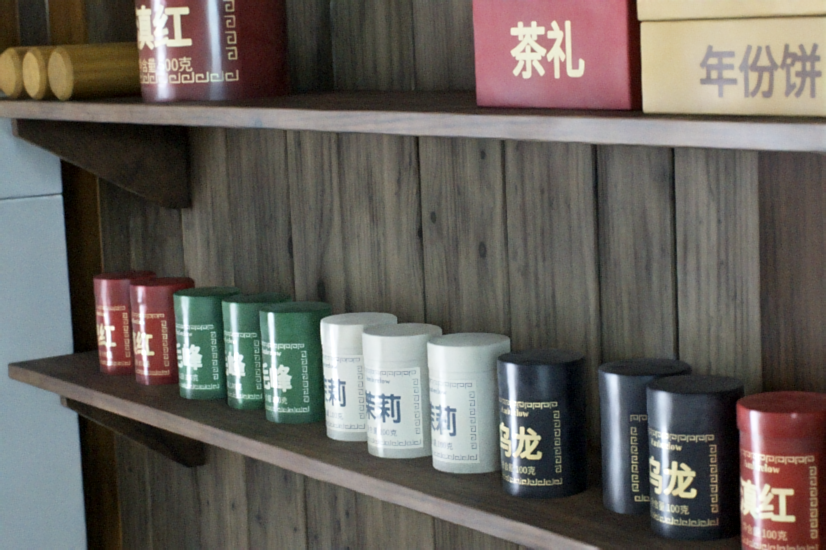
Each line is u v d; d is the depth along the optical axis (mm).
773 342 1641
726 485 1547
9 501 2697
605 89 1478
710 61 1344
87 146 2446
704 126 1328
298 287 2335
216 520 2585
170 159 2518
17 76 2326
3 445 2684
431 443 1893
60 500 2744
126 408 2247
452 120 1573
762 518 1468
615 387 1628
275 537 2455
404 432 1881
